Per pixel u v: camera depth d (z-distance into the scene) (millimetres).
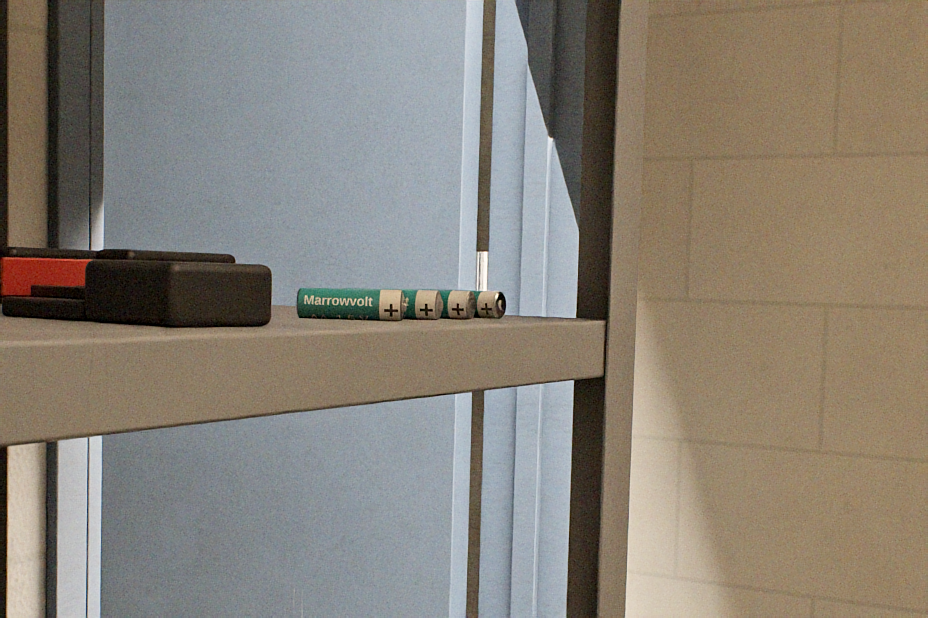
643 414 2092
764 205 1985
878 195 1907
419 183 1987
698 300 2040
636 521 2106
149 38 2240
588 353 734
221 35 2162
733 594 2037
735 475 2026
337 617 2100
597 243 786
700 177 2030
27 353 402
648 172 2068
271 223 2130
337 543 2094
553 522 1973
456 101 1948
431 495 2002
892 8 1887
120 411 436
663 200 2059
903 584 1917
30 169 1089
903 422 1906
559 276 1949
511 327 658
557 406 1961
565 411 1955
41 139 1097
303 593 2132
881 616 1934
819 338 1956
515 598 1995
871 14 1900
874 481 1929
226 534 2207
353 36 2034
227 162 2169
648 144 2066
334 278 2073
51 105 1098
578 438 798
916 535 1905
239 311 534
